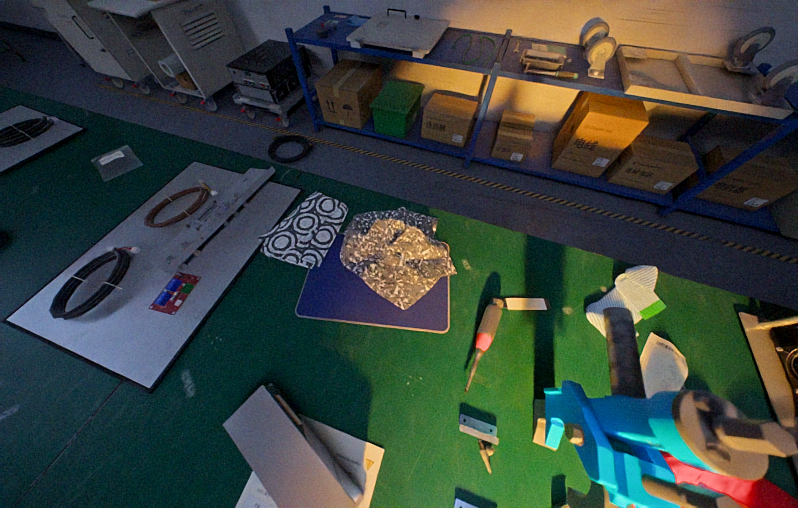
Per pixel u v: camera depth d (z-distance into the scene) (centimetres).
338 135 224.6
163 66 210.4
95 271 59.5
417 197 183.8
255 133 226.0
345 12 194.7
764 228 157.0
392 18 172.0
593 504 28.7
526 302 56.2
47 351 50.8
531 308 55.4
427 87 217.9
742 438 18.7
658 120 179.0
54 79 280.0
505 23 166.9
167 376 48.4
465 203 180.7
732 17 133.0
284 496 34.8
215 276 58.8
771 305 56.3
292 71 217.8
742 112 117.3
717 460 19.6
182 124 233.4
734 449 20.0
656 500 24.2
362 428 44.0
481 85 201.6
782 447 17.3
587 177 178.2
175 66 210.7
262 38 235.8
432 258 61.6
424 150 213.4
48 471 40.8
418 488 39.8
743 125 165.2
